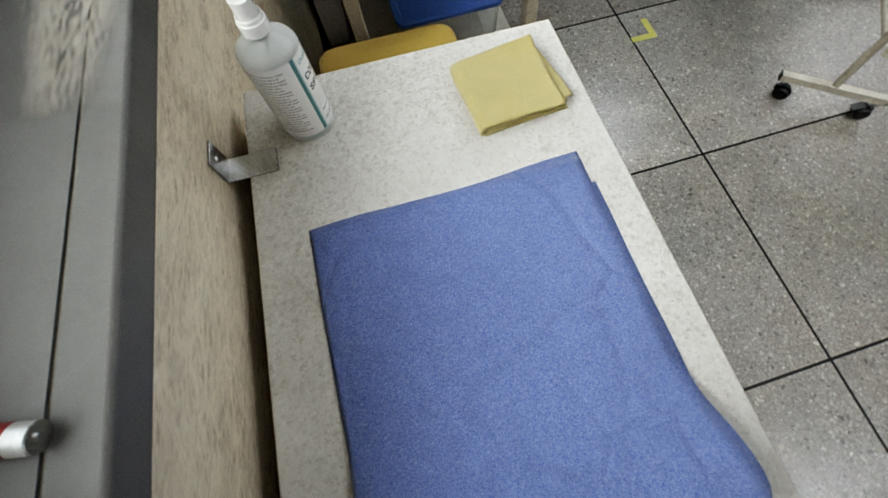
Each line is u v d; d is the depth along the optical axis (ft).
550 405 1.218
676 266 1.397
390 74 1.766
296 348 1.318
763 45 5.458
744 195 4.584
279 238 1.472
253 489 1.191
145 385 0.763
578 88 1.712
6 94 0.955
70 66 0.986
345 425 1.219
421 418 1.207
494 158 1.585
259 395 1.368
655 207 4.550
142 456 0.714
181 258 1.157
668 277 1.382
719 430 1.106
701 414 1.150
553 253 1.414
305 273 1.417
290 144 1.633
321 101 1.541
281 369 1.293
